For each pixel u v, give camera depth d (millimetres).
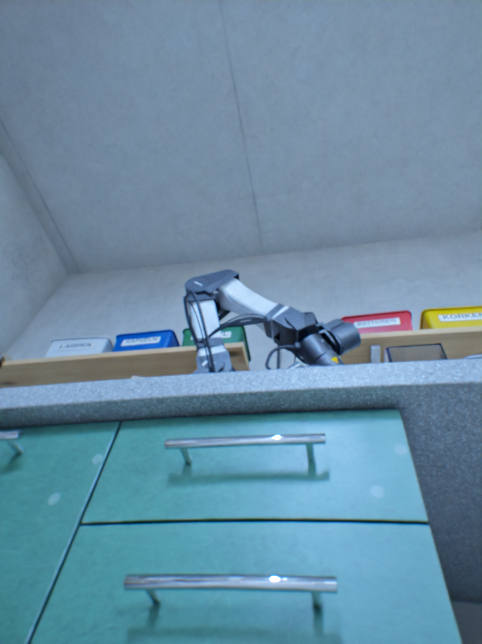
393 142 1733
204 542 467
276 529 464
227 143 1783
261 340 1591
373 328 1257
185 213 1991
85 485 548
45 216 2063
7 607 457
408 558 424
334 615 399
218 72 1631
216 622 410
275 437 501
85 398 613
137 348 1369
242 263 2064
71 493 543
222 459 541
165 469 545
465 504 683
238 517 481
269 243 2052
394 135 1717
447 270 1742
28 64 1678
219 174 1865
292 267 1959
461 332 1151
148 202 1973
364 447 522
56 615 442
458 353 1196
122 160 1864
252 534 464
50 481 563
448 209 1885
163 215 2007
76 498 536
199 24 1549
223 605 419
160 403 598
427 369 550
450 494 671
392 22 1506
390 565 422
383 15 1496
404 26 1510
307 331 849
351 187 1855
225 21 1537
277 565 437
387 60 1570
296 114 1696
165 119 1747
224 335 1343
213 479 522
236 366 1300
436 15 1489
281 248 2063
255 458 534
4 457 608
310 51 1569
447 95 1624
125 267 2205
